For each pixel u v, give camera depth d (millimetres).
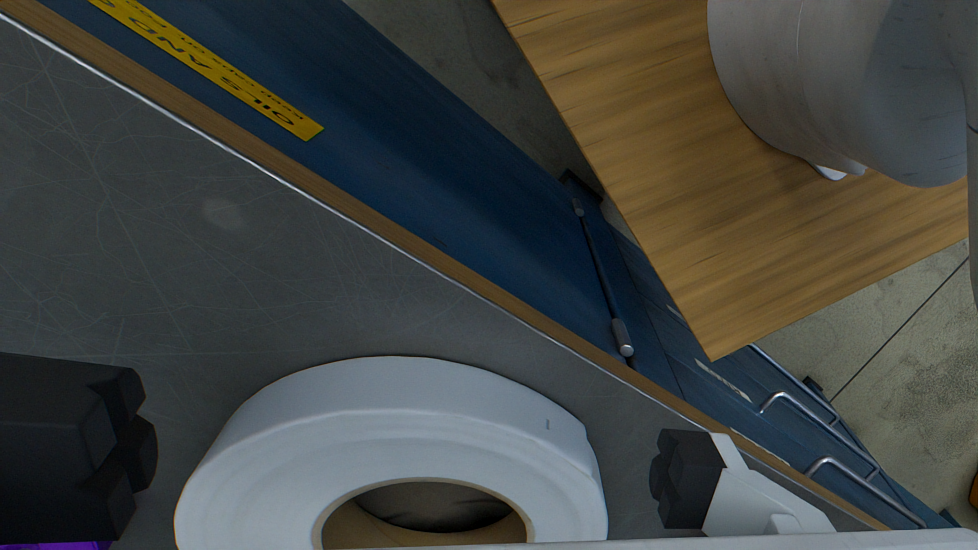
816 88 284
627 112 369
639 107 371
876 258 540
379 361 238
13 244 175
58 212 176
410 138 436
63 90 163
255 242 202
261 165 192
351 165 320
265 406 213
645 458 347
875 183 491
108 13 245
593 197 917
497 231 430
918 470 1926
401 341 243
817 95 287
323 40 451
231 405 227
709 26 361
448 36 739
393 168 364
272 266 208
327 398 213
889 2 197
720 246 456
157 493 233
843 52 246
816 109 299
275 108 299
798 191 461
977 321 1609
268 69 330
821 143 348
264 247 204
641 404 322
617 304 528
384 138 392
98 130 170
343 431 211
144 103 171
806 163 450
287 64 358
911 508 1080
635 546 68
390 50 605
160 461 227
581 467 273
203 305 205
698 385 550
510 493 262
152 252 191
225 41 314
